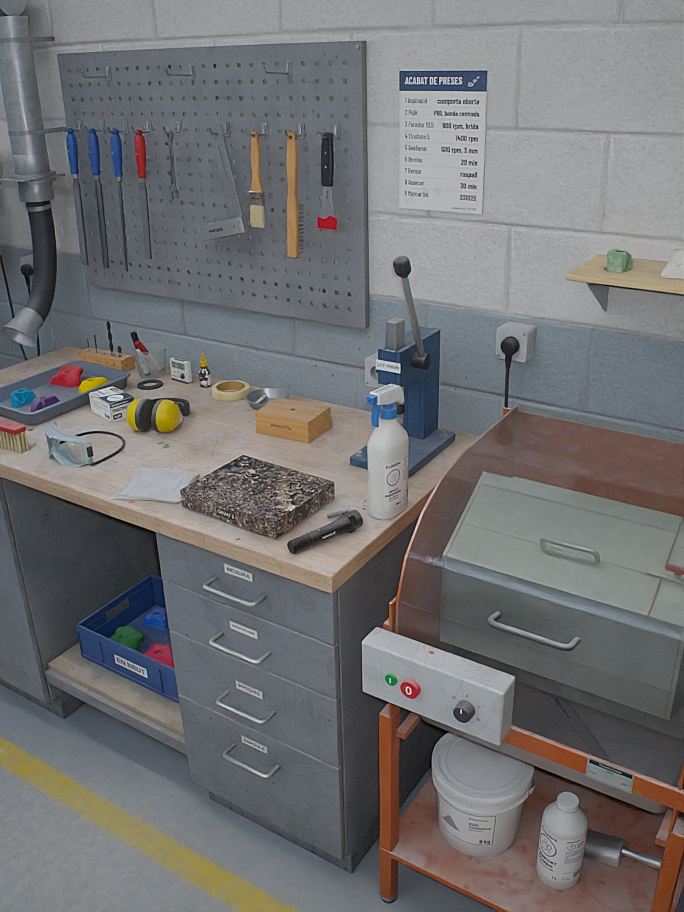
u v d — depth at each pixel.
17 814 2.196
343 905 1.941
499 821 1.793
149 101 2.254
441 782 1.794
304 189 2.097
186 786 2.275
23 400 2.335
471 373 2.064
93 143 2.351
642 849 1.848
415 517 1.804
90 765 2.349
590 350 1.882
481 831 1.803
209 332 2.482
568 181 1.767
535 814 1.946
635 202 1.710
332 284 2.158
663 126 1.628
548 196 1.801
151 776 2.310
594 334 1.861
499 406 2.060
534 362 1.963
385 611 1.828
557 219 1.810
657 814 1.933
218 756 2.042
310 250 2.156
